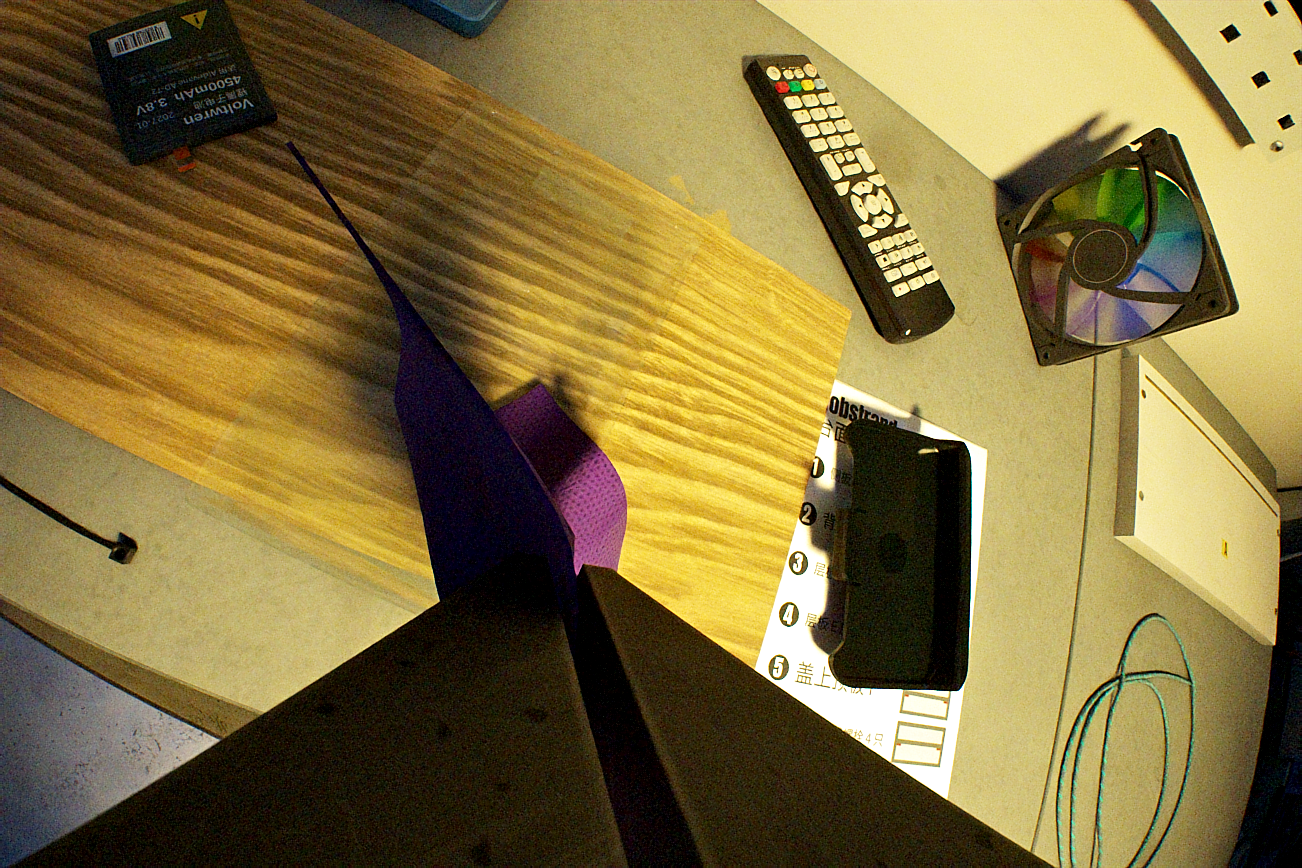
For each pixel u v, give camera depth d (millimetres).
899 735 256
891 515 259
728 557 240
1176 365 439
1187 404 404
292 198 203
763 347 268
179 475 175
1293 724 598
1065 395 358
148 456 171
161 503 172
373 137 220
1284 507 525
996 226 366
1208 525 385
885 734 253
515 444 56
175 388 178
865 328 298
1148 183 271
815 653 248
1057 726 301
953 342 323
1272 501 459
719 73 299
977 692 280
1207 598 385
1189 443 394
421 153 226
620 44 278
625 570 222
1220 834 366
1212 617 394
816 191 293
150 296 179
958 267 340
